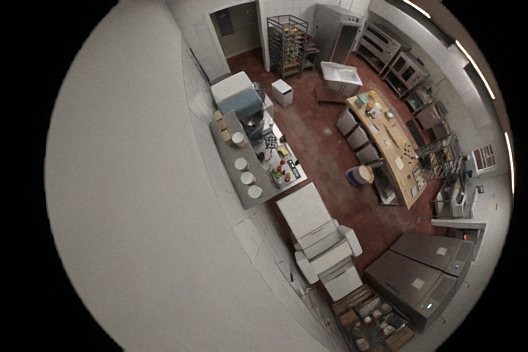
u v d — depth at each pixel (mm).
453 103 1429
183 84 739
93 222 61
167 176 323
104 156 115
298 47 2082
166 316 89
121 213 129
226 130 925
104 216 88
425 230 2310
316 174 2642
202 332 117
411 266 1299
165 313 92
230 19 1973
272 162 1972
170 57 569
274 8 1384
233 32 2450
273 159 1980
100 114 98
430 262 1008
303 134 2791
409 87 2340
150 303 83
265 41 2169
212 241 388
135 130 226
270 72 3142
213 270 302
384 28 1799
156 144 314
